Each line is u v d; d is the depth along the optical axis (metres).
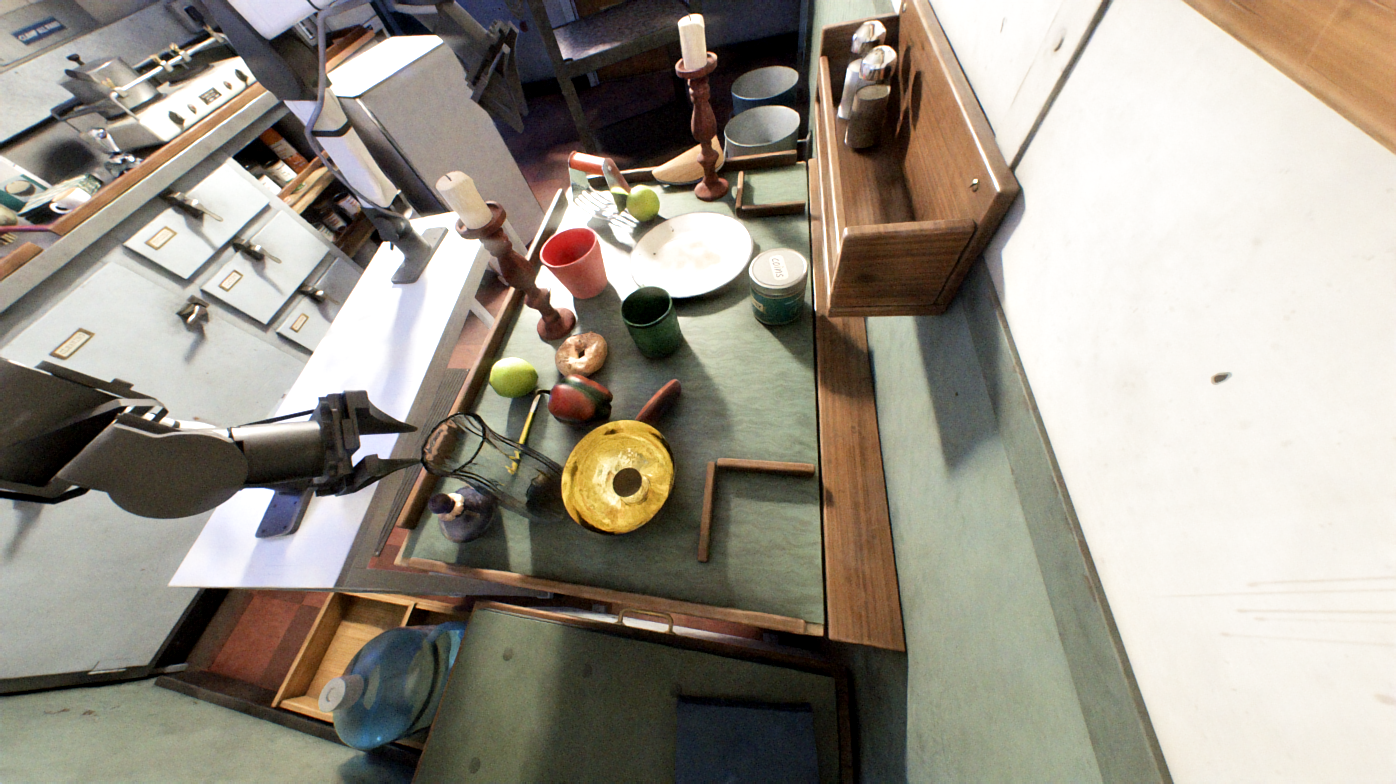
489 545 0.513
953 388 0.298
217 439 0.262
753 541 0.452
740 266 0.666
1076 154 0.183
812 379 0.545
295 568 0.567
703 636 0.877
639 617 1.091
